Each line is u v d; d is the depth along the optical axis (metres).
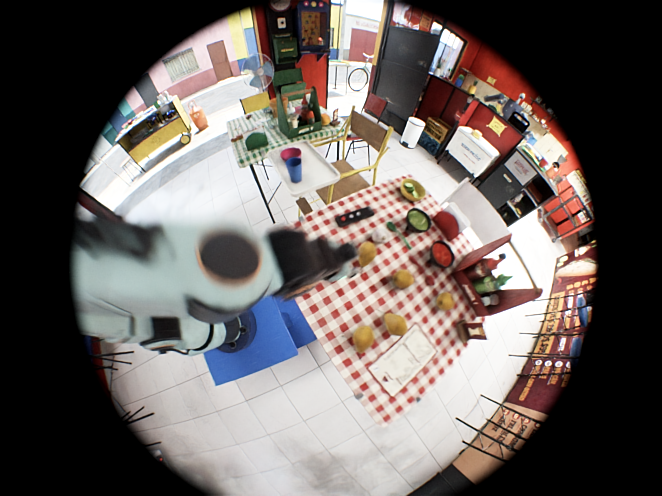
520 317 1.199
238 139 0.798
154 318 0.162
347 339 0.457
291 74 1.260
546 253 1.616
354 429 0.863
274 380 0.978
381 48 1.262
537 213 2.008
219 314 0.058
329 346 0.447
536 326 1.150
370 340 0.407
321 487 0.619
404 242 0.583
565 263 1.288
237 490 0.502
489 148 1.241
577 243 2.057
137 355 0.844
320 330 0.463
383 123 2.294
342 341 0.454
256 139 0.714
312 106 0.696
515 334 1.128
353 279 0.524
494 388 0.931
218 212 1.454
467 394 0.938
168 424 0.658
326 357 1.067
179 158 1.860
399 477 0.653
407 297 0.510
